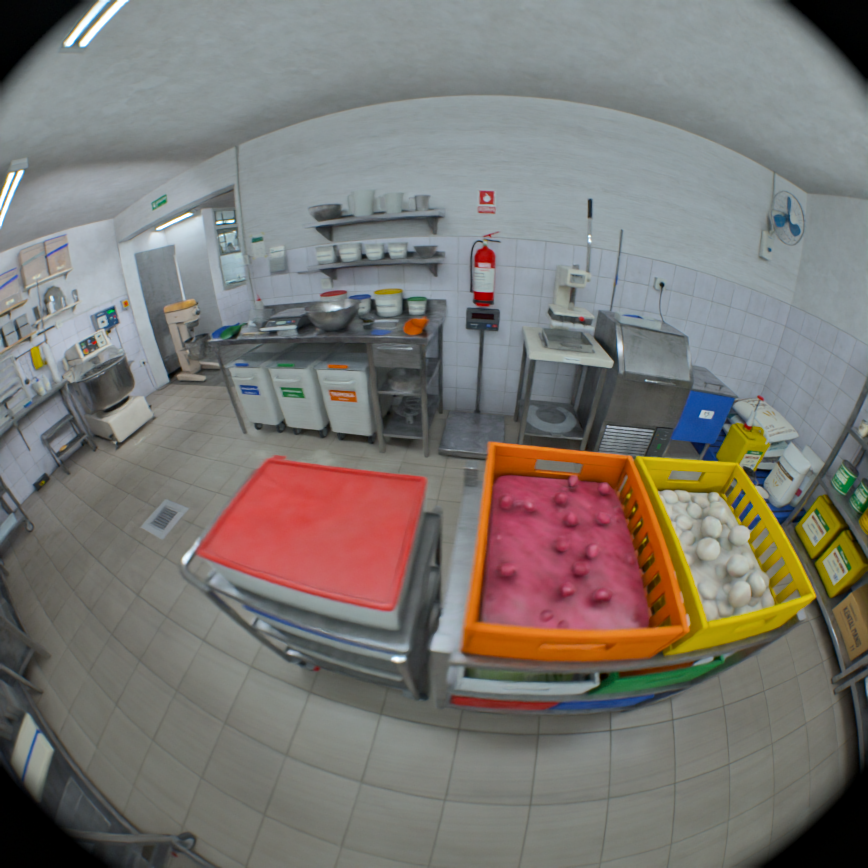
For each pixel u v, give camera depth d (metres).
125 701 0.602
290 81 0.931
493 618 0.417
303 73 0.882
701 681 0.468
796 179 0.810
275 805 0.467
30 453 1.512
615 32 0.449
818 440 1.226
